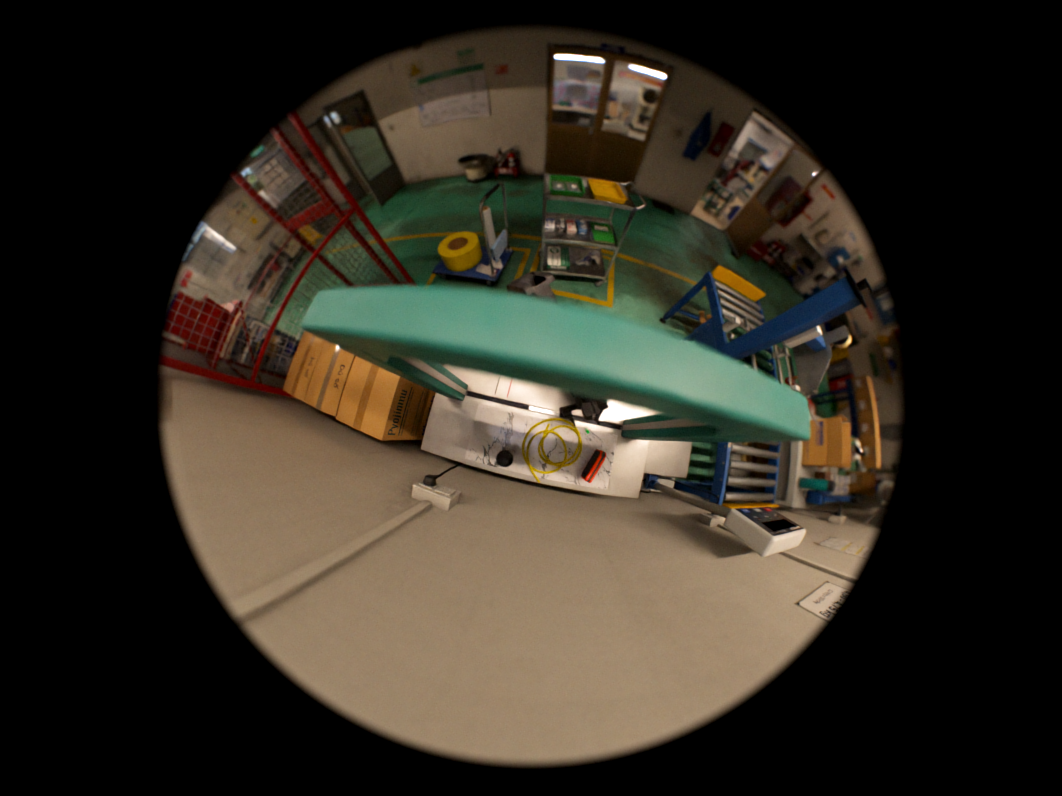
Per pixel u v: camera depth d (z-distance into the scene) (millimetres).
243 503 109
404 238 1956
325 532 182
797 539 187
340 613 87
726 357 150
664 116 871
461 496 547
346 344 212
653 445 889
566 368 148
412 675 61
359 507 291
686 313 1395
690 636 114
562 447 683
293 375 644
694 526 533
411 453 840
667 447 885
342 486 329
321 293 176
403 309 162
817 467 564
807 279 1524
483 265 1585
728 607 142
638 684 68
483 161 1892
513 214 1981
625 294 1685
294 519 163
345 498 294
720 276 941
